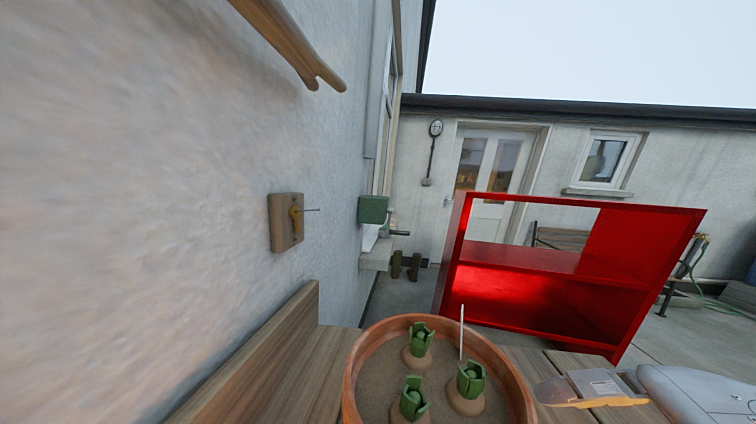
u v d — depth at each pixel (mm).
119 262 120
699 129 1740
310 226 365
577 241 1971
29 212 89
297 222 279
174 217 146
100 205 109
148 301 137
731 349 1343
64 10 90
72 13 93
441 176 2012
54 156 93
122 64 110
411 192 2079
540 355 359
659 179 1871
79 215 103
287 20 156
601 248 1048
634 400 178
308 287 341
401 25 1171
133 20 112
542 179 1948
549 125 1822
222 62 164
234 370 190
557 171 1919
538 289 1279
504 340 1280
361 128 617
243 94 188
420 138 1930
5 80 80
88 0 96
